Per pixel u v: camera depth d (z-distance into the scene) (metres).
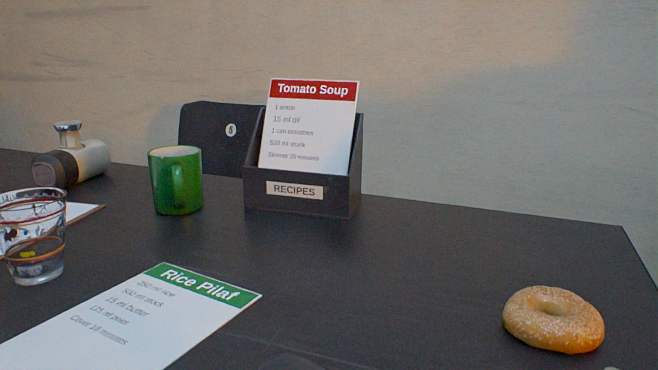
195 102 1.534
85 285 0.511
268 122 0.756
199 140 1.534
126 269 0.547
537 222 0.697
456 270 0.552
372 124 1.404
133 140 1.752
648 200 1.197
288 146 0.741
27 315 0.455
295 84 0.753
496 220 0.703
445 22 1.253
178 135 1.548
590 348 0.399
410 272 0.546
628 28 1.111
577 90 1.186
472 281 0.527
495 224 0.688
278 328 0.439
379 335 0.430
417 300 0.488
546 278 0.534
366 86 1.379
